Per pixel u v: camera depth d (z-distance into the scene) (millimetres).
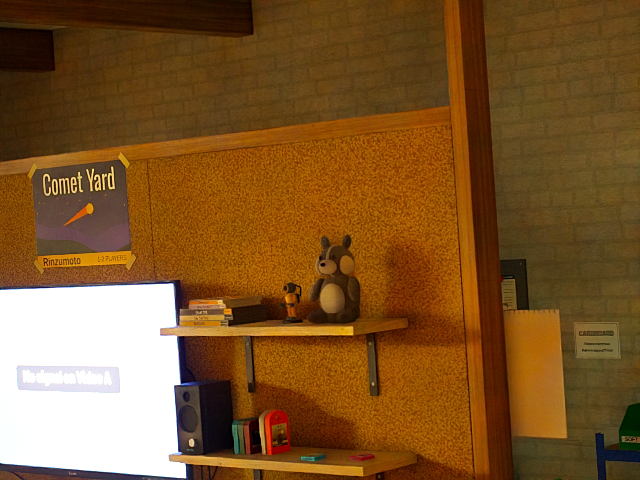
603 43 6306
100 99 8322
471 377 3680
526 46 6546
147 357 4277
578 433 6476
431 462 3770
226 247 4188
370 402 3886
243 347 4166
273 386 4101
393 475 3850
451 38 3668
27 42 8415
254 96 7585
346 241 3780
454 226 3690
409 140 3765
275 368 4093
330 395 3972
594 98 6345
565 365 6500
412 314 3785
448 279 3709
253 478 4166
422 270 3759
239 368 4179
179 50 7910
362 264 3881
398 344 3819
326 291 3767
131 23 6968
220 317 3975
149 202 4378
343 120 3897
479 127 3690
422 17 6894
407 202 3778
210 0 7350
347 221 3906
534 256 6573
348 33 7177
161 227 4351
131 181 4422
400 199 3792
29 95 8715
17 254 4778
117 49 8217
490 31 6662
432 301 3744
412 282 3781
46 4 6609
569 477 6517
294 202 4019
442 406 3740
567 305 6479
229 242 4180
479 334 3658
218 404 4056
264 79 7536
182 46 7895
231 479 4221
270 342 4100
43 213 4684
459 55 3655
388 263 3826
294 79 7408
